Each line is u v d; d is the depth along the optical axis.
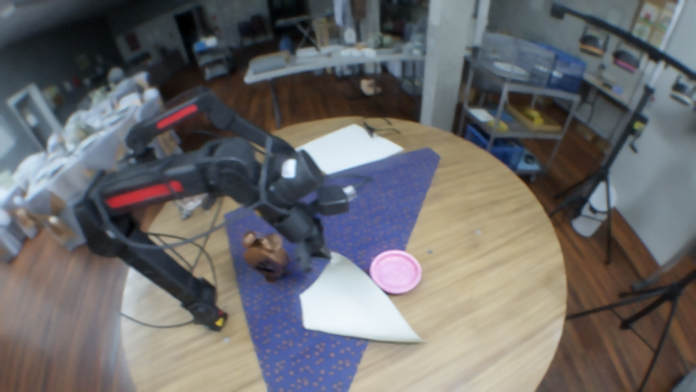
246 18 6.080
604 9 1.545
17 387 1.206
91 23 3.292
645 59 1.494
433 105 2.029
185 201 0.857
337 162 0.960
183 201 0.853
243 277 0.707
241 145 0.303
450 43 1.540
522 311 0.624
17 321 1.542
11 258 2.112
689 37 0.474
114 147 1.643
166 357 0.604
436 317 0.629
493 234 0.750
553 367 1.273
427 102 2.096
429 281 0.678
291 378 0.571
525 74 1.229
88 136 1.822
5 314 1.600
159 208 2.072
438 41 1.536
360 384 0.562
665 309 1.391
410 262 0.689
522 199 0.830
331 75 3.593
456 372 0.563
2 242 1.839
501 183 0.873
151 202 0.298
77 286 1.691
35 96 2.503
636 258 1.625
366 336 0.579
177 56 6.047
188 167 0.279
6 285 1.836
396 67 3.335
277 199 0.350
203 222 0.845
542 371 0.547
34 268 1.901
